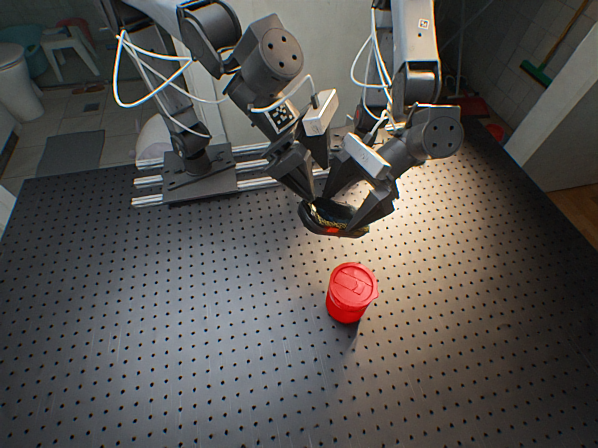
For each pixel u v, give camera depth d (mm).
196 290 642
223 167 801
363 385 542
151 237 716
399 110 483
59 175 827
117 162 2090
